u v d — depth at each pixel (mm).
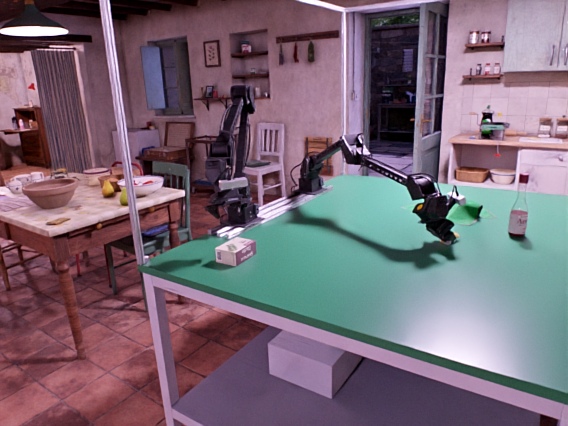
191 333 2471
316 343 1696
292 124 5018
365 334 997
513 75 3586
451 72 3865
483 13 3589
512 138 3505
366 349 1019
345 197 2167
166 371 1549
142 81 6360
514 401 849
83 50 5943
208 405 1589
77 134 6254
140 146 6216
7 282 3044
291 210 1982
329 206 2022
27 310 2787
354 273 1312
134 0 5132
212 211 1429
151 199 2428
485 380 863
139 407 1902
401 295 1168
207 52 5451
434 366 930
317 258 1434
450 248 1474
